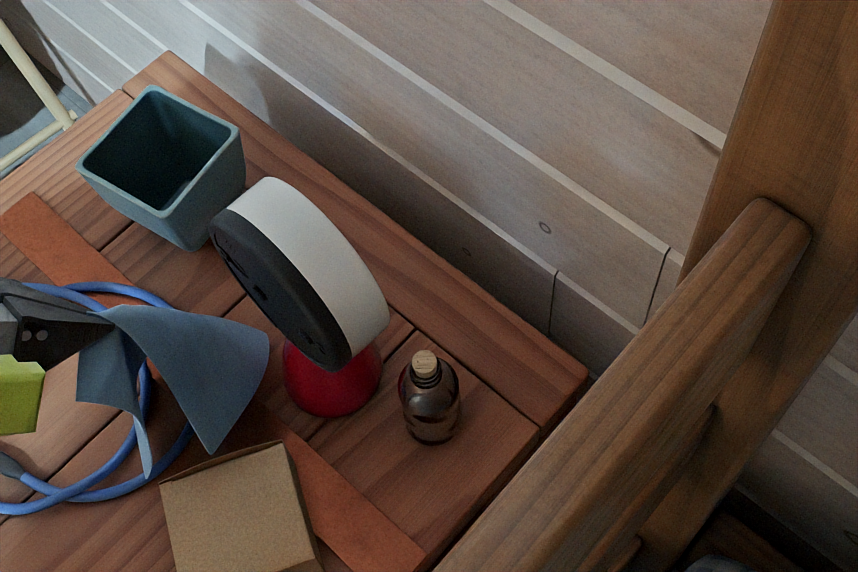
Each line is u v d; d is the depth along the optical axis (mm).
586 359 805
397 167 805
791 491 707
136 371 630
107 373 519
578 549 342
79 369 508
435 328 705
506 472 662
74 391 698
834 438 613
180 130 741
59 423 686
